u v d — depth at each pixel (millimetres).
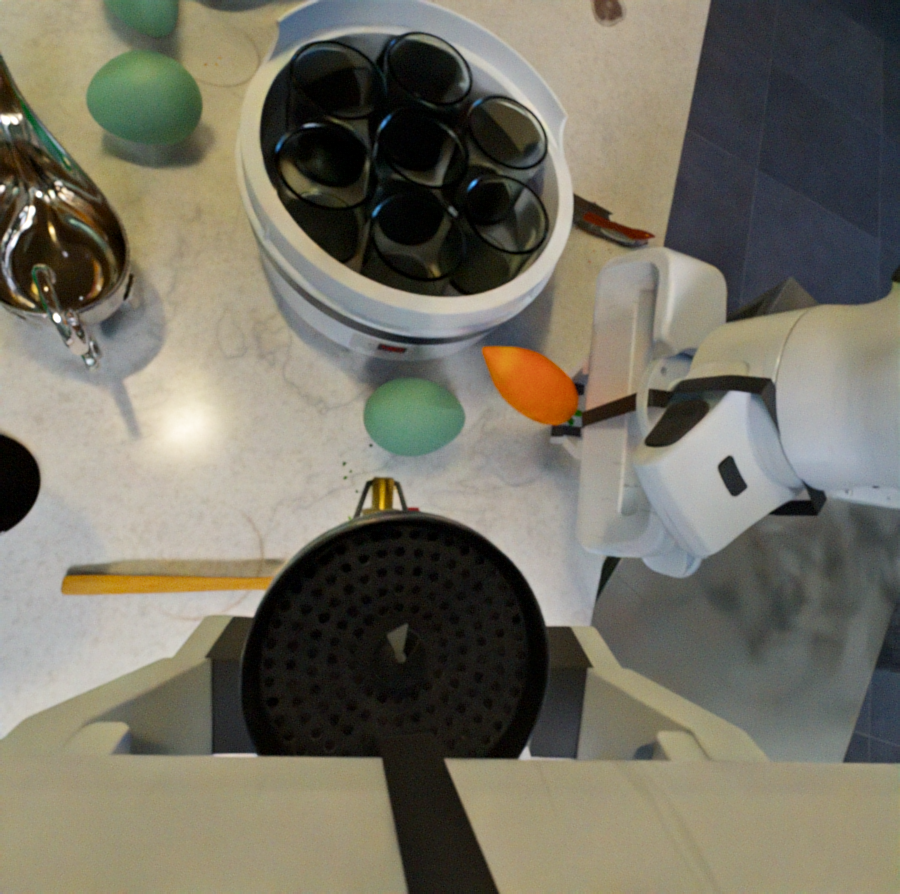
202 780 51
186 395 384
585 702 91
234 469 382
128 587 333
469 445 442
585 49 606
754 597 665
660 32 656
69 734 66
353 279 338
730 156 1938
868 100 2318
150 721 77
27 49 411
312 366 418
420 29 406
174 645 344
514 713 87
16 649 319
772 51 2187
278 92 373
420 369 445
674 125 621
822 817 52
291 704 81
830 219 2026
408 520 81
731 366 249
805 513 259
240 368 400
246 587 352
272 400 402
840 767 60
